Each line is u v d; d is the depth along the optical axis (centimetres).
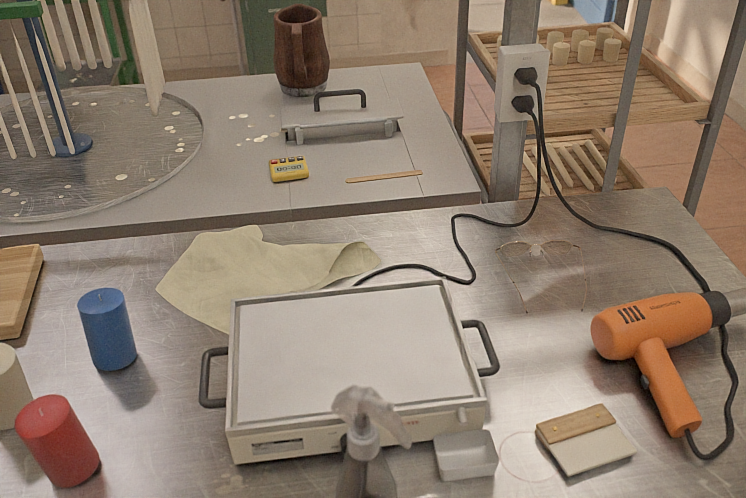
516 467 84.4
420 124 154.8
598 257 116.0
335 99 166.0
